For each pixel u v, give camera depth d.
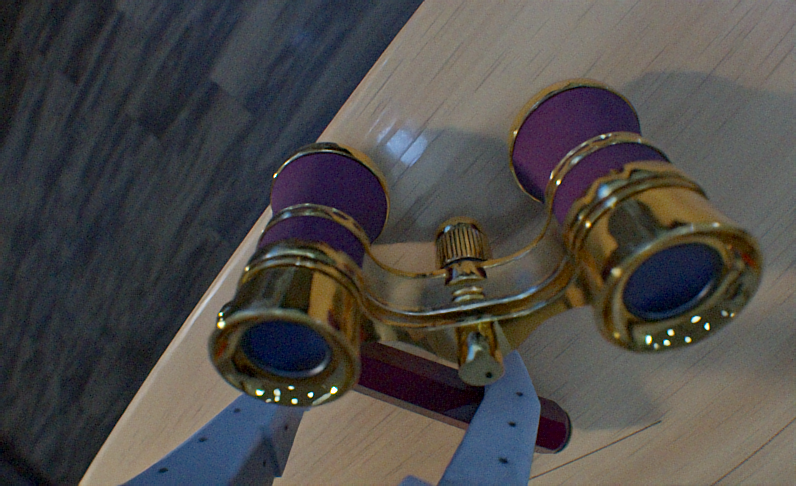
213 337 0.064
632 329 0.064
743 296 0.058
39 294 1.209
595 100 0.085
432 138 0.109
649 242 0.052
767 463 0.130
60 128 1.026
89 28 0.935
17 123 1.035
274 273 0.069
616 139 0.072
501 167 0.109
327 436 0.145
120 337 1.217
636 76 0.099
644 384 0.125
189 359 0.141
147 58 0.945
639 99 0.100
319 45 0.898
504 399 0.092
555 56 0.100
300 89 0.932
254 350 0.072
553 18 0.097
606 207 0.063
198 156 1.008
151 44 0.934
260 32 0.902
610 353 0.123
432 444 0.141
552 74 0.101
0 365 1.346
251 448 0.082
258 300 0.063
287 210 0.085
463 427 0.114
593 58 0.099
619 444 0.133
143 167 1.034
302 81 0.926
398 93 0.107
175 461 0.076
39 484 1.499
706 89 0.097
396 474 0.147
